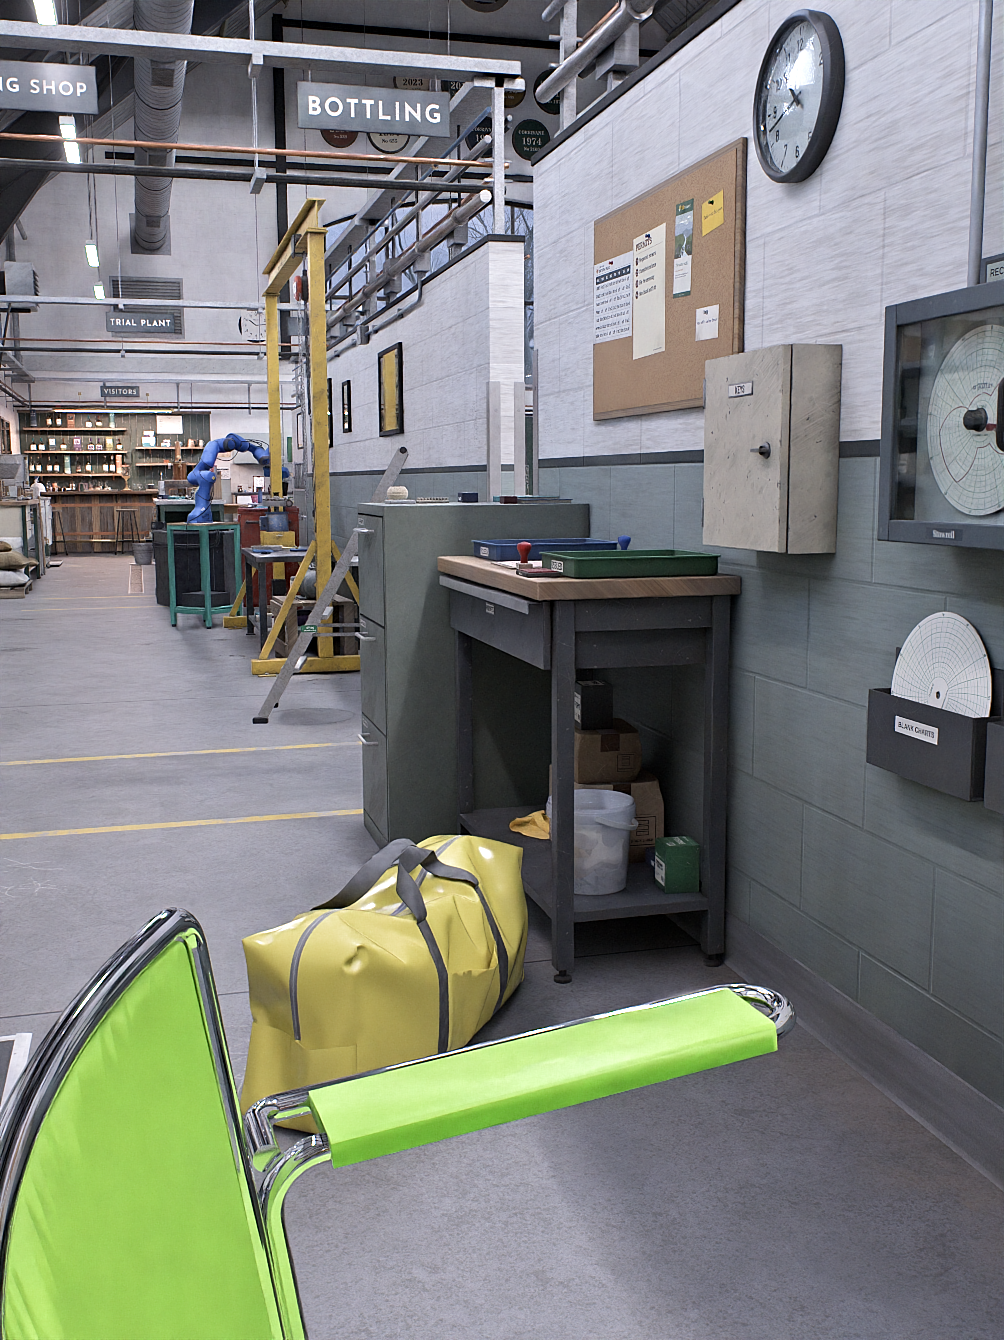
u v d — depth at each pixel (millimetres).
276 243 22585
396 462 5830
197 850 3914
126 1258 461
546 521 3738
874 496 2314
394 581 3645
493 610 3156
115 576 15308
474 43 23014
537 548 3392
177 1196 531
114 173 5306
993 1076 2053
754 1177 2065
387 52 5283
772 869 2756
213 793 4628
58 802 4510
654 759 3372
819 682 2531
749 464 2512
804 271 2520
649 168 3240
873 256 2285
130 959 527
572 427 3892
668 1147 2159
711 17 2848
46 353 21853
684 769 3186
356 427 8890
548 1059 691
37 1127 406
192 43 5087
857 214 2329
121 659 8139
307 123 5305
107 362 22080
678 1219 1949
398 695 3692
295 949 2203
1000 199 1947
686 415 3086
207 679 7296
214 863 3779
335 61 5250
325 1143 634
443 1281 1801
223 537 11332
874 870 2366
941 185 2086
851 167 2342
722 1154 2136
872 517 2323
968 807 2087
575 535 3766
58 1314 381
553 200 3974
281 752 5321
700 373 2957
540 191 4094
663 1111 2282
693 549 3079
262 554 8493
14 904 3422
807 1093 2346
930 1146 2158
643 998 2779
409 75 5437
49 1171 416
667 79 3110
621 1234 1911
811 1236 1903
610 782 3184
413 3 22653
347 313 9115
